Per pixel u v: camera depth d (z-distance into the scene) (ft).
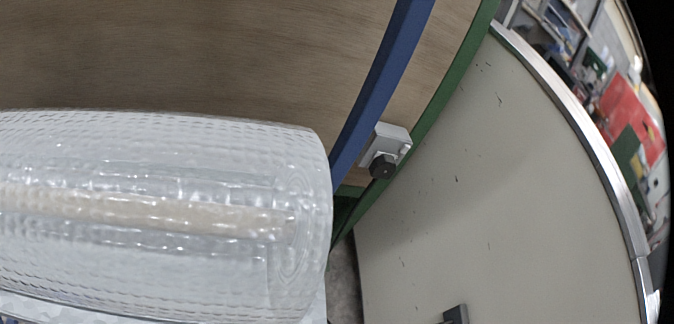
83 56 1.414
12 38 1.303
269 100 1.539
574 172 0.451
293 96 1.489
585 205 0.388
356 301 2.680
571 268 0.442
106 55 1.406
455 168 1.344
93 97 1.651
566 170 0.500
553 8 3.225
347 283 2.789
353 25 1.074
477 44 0.877
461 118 1.260
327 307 2.663
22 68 1.478
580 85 3.586
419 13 0.649
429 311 1.442
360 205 2.191
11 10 1.158
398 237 1.956
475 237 1.135
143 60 1.421
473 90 1.117
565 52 4.151
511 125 0.848
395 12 0.732
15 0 1.112
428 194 1.623
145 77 1.511
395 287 1.895
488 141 1.040
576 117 0.440
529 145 0.733
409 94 1.290
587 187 0.375
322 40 1.182
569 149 0.472
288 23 1.149
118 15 1.211
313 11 1.071
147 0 1.140
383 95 0.968
